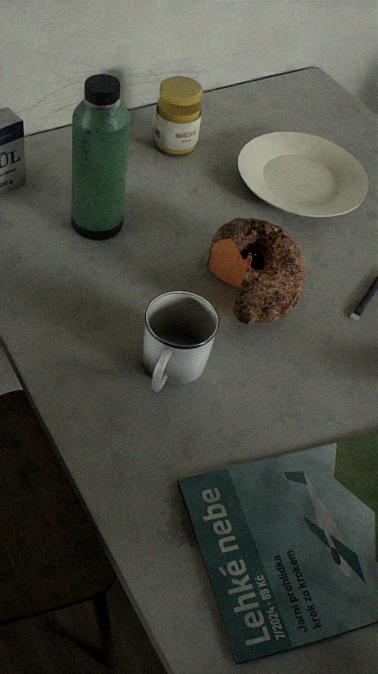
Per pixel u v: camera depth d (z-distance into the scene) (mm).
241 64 1314
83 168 964
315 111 1269
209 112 1268
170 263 1014
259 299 883
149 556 723
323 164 1152
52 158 1184
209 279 991
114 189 986
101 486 782
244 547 719
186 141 1153
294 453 793
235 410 843
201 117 1257
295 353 898
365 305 941
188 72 1279
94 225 1027
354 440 800
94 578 990
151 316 879
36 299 975
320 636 646
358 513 736
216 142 1206
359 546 709
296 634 650
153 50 1217
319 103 1287
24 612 958
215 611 677
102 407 854
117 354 908
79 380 882
